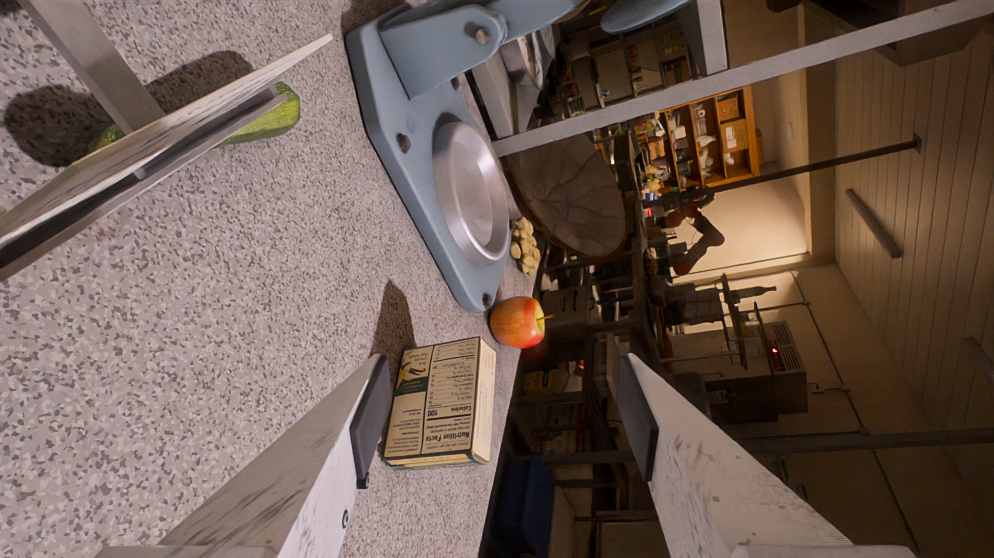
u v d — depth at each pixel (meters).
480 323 0.675
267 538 0.081
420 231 0.560
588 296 3.112
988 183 2.991
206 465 0.286
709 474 0.095
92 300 0.248
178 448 0.273
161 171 0.173
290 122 0.353
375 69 0.497
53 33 0.176
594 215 3.336
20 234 0.118
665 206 4.339
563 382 3.489
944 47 1.535
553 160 3.354
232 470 0.301
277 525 0.084
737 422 5.112
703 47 0.743
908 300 4.453
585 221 3.296
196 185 0.313
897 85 3.882
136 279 0.269
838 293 6.034
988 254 3.130
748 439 4.990
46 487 0.218
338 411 0.115
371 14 0.554
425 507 0.479
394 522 0.432
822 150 5.673
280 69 0.115
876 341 5.345
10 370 0.214
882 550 0.074
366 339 0.442
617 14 0.482
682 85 0.777
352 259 0.444
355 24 0.520
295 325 0.368
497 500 2.317
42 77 0.245
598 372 2.583
